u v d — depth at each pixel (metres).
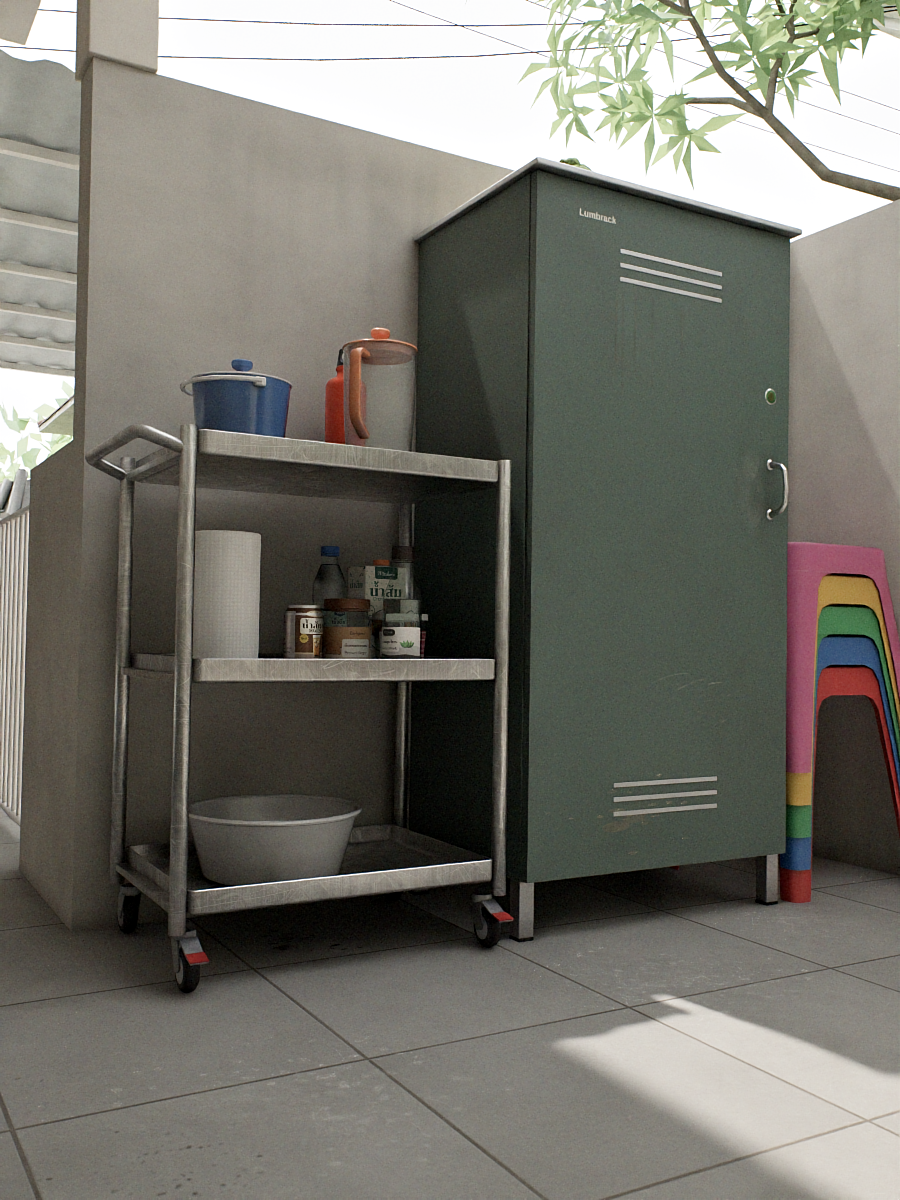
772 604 2.127
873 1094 1.257
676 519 2.010
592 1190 1.028
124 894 1.840
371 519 2.169
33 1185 1.023
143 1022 1.447
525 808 1.844
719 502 2.063
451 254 2.113
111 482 1.920
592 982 1.642
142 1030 1.418
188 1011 1.491
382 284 2.191
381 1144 1.113
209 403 1.739
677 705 2.003
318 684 2.107
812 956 1.798
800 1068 1.329
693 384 2.036
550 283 1.878
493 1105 1.209
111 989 1.577
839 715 2.579
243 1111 1.184
